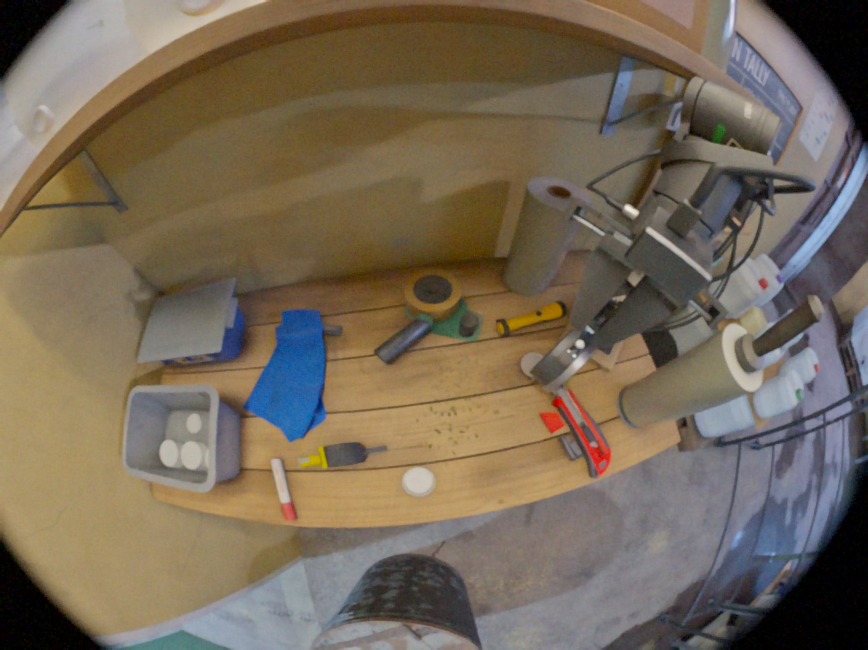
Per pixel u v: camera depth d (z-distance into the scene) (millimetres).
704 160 96
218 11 73
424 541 899
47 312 222
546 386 200
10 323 129
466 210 524
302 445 437
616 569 674
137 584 151
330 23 120
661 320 162
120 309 426
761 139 56
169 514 376
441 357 522
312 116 318
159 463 374
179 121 255
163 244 449
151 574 207
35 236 180
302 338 520
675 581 494
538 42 233
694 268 87
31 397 152
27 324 170
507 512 948
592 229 183
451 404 471
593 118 343
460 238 594
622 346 505
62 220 245
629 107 311
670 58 84
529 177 461
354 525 358
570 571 727
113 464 295
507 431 437
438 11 107
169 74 86
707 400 236
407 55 256
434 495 385
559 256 471
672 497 824
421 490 390
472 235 589
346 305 599
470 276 626
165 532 330
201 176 352
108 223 349
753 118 53
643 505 846
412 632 321
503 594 708
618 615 477
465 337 536
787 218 520
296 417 446
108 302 390
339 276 653
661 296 153
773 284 604
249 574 501
